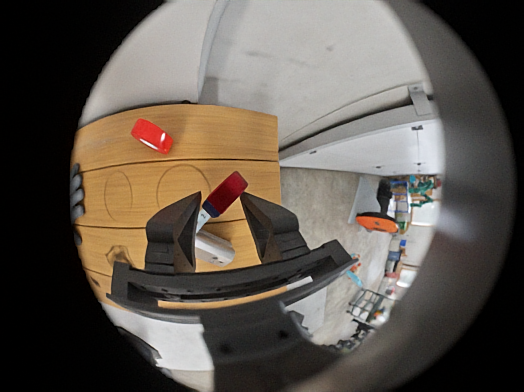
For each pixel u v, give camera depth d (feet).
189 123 0.487
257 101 1.038
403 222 13.662
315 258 0.232
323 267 0.262
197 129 0.518
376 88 0.761
